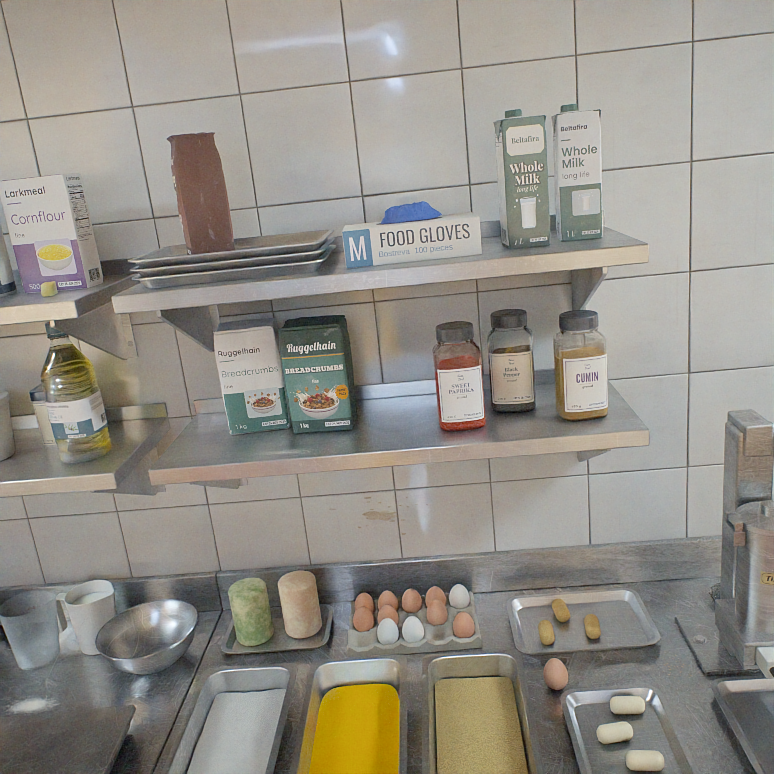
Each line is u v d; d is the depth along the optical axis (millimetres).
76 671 1530
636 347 1494
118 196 1449
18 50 1379
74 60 1380
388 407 1475
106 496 1639
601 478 1580
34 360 1554
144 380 1557
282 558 1667
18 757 1248
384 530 1636
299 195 1435
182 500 1635
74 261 1313
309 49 1359
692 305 1465
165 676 1485
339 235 1454
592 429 1254
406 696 1262
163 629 1604
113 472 1295
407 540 1641
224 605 1685
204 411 1559
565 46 1340
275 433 1398
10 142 1428
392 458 1262
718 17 1316
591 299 1470
